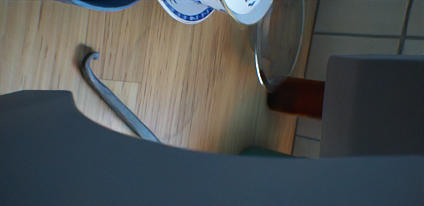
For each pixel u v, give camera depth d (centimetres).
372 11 44.3
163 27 21.8
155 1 20.8
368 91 8.4
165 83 22.8
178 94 24.2
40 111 5.2
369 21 44.4
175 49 23.1
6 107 6.1
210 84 27.6
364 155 8.8
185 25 23.6
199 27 25.1
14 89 14.7
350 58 9.1
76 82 17.1
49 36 15.6
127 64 19.6
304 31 45.4
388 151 8.1
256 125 36.9
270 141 41.2
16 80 14.7
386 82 7.9
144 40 20.5
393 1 43.2
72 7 16.3
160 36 21.6
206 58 26.5
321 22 47.2
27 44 14.9
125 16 19.0
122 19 18.9
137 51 20.2
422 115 7.2
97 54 17.2
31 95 7.1
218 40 27.6
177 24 22.9
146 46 20.7
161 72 22.2
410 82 7.3
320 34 47.5
